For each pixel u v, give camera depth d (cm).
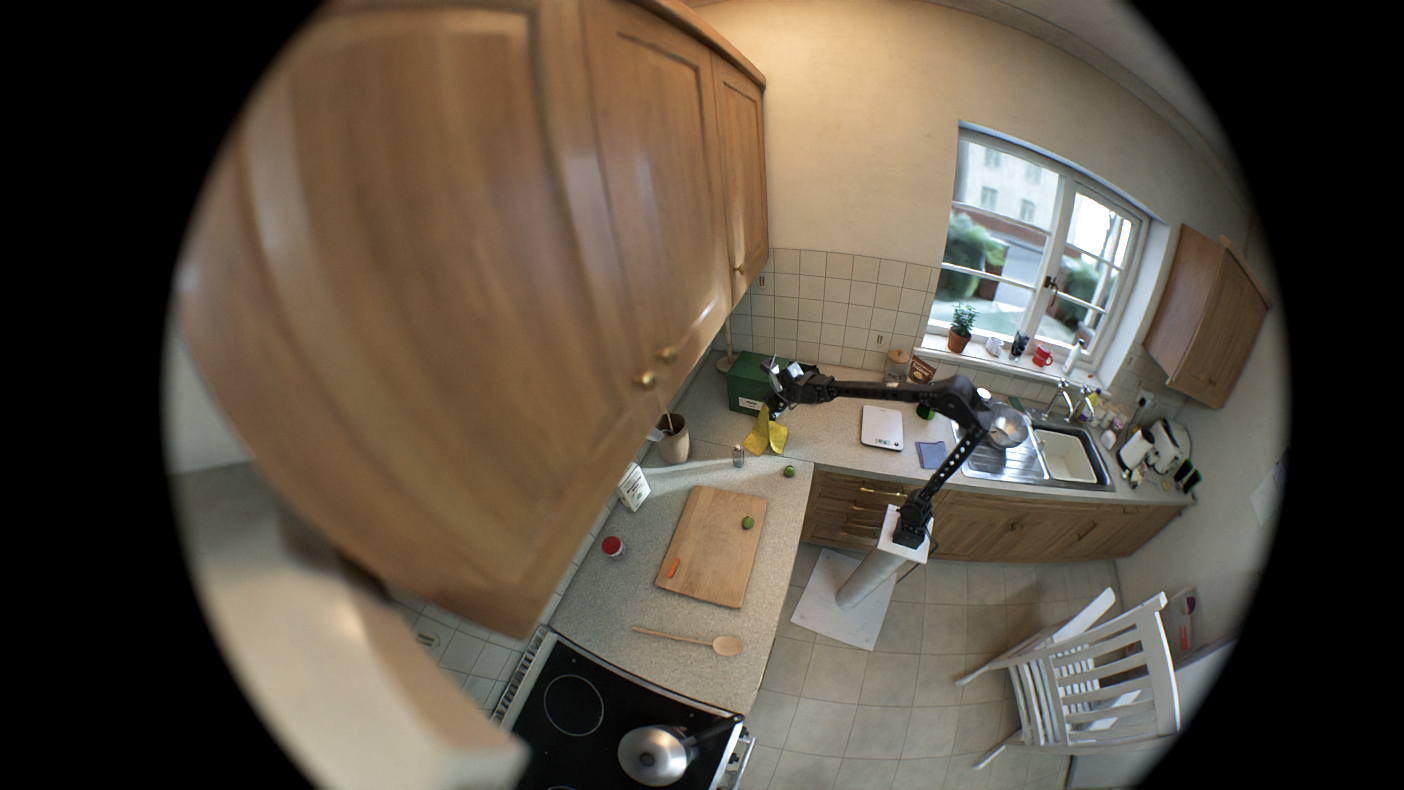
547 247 27.7
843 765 74.1
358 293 11.1
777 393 93.9
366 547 11.9
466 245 19.0
